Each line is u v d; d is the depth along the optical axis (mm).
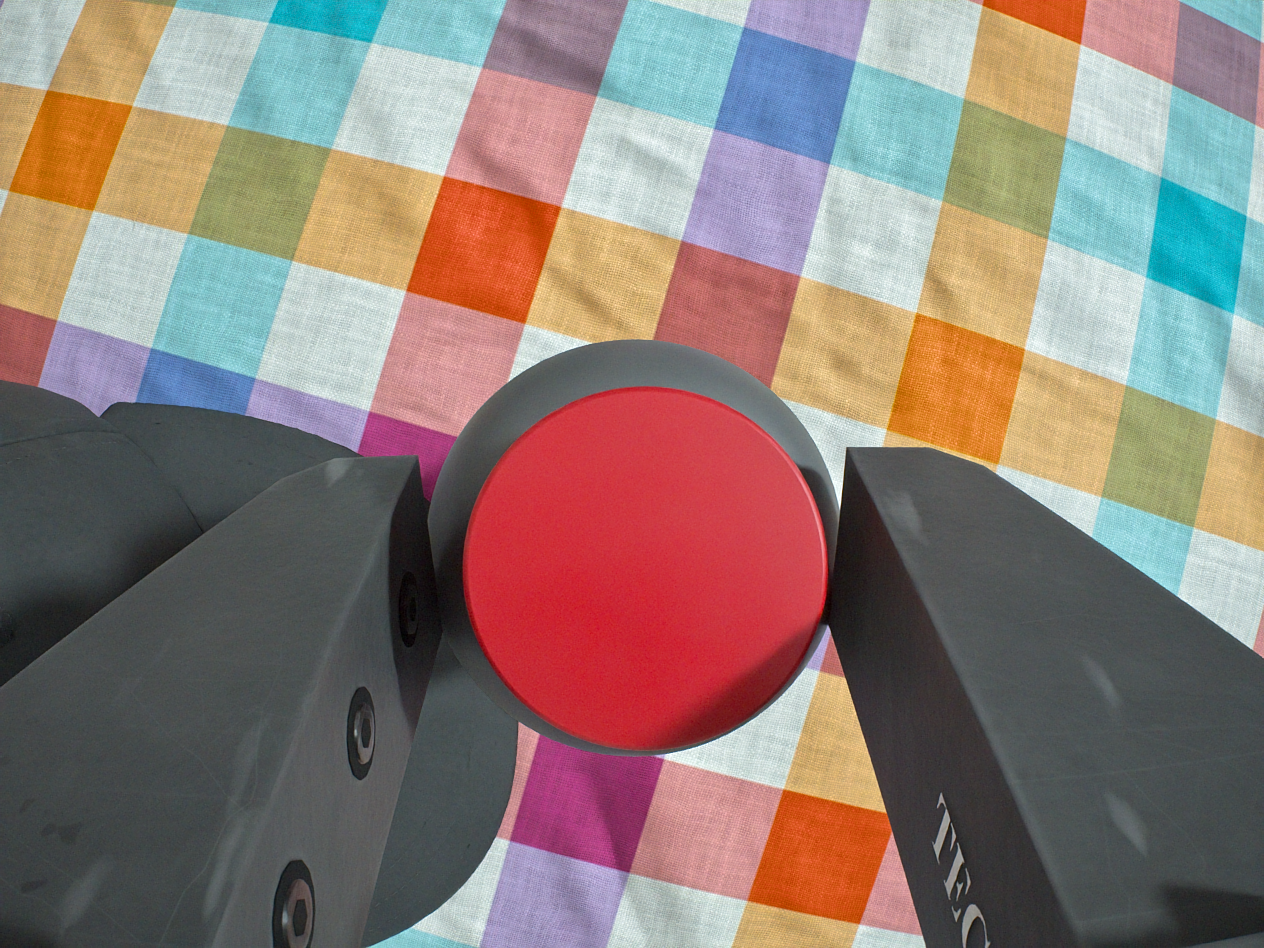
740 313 265
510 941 257
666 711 82
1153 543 266
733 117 267
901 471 98
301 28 264
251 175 262
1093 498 266
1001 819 57
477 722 249
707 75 267
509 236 264
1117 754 58
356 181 263
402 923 251
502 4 266
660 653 82
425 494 261
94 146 261
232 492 242
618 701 82
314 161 263
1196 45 273
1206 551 267
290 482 98
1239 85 273
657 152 266
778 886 260
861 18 269
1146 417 268
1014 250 268
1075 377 267
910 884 77
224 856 52
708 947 258
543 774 259
